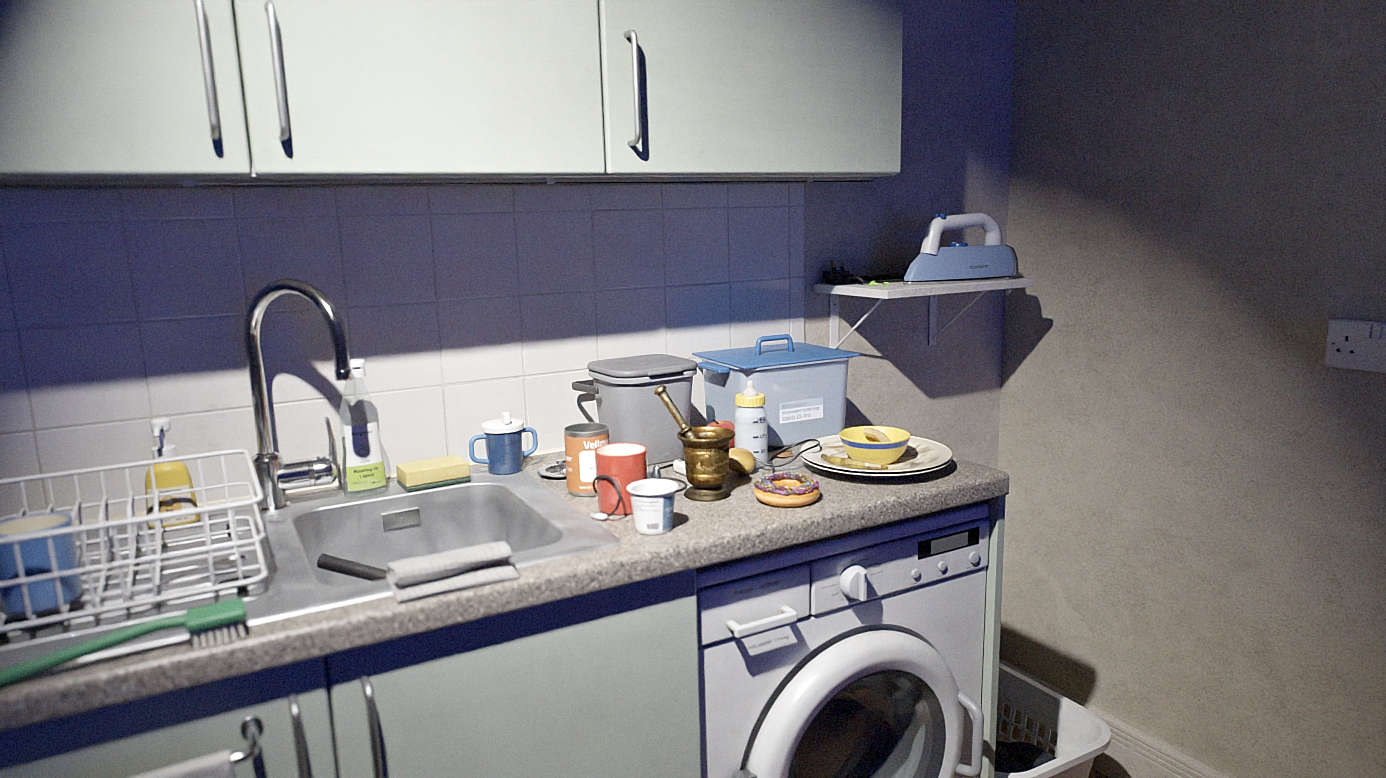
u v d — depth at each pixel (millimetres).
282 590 1129
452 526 1562
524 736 1208
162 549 1301
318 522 1453
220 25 1138
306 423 1554
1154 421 2003
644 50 1416
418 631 1093
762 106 1534
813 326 2051
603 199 1753
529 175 1379
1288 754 1830
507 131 1332
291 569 1197
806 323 2041
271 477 1427
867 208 2074
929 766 1596
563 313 1750
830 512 1384
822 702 1425
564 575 1177
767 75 1529
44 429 1375
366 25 1219
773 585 1391
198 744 1012
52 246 1344
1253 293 1786
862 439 1661
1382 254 1586
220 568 1136
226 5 1138
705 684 1363
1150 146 1938
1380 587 1649
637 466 1381
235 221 1456
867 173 1667
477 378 1687
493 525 1579
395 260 1584
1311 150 1666
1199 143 1845
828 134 1608
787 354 1813
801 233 1989
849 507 1403
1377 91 1565
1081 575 2221
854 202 2053
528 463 1701
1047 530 2297
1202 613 1957
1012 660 2451
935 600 1576
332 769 1090
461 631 1142
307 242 1511
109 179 1152
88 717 955
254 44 1159
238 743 1032
